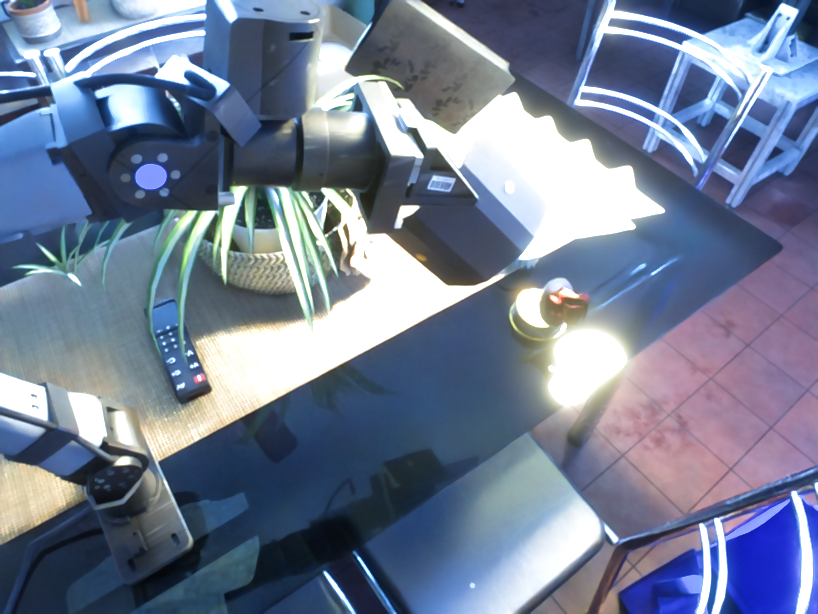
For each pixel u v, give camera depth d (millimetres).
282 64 327
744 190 2021
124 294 822
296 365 748
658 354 1682
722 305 1807
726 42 1971
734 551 1245
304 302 662
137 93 336
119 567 574
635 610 1185
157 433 683
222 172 382
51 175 310
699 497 1404
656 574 1088
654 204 967
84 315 797
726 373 1641
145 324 788
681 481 1430
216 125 327
